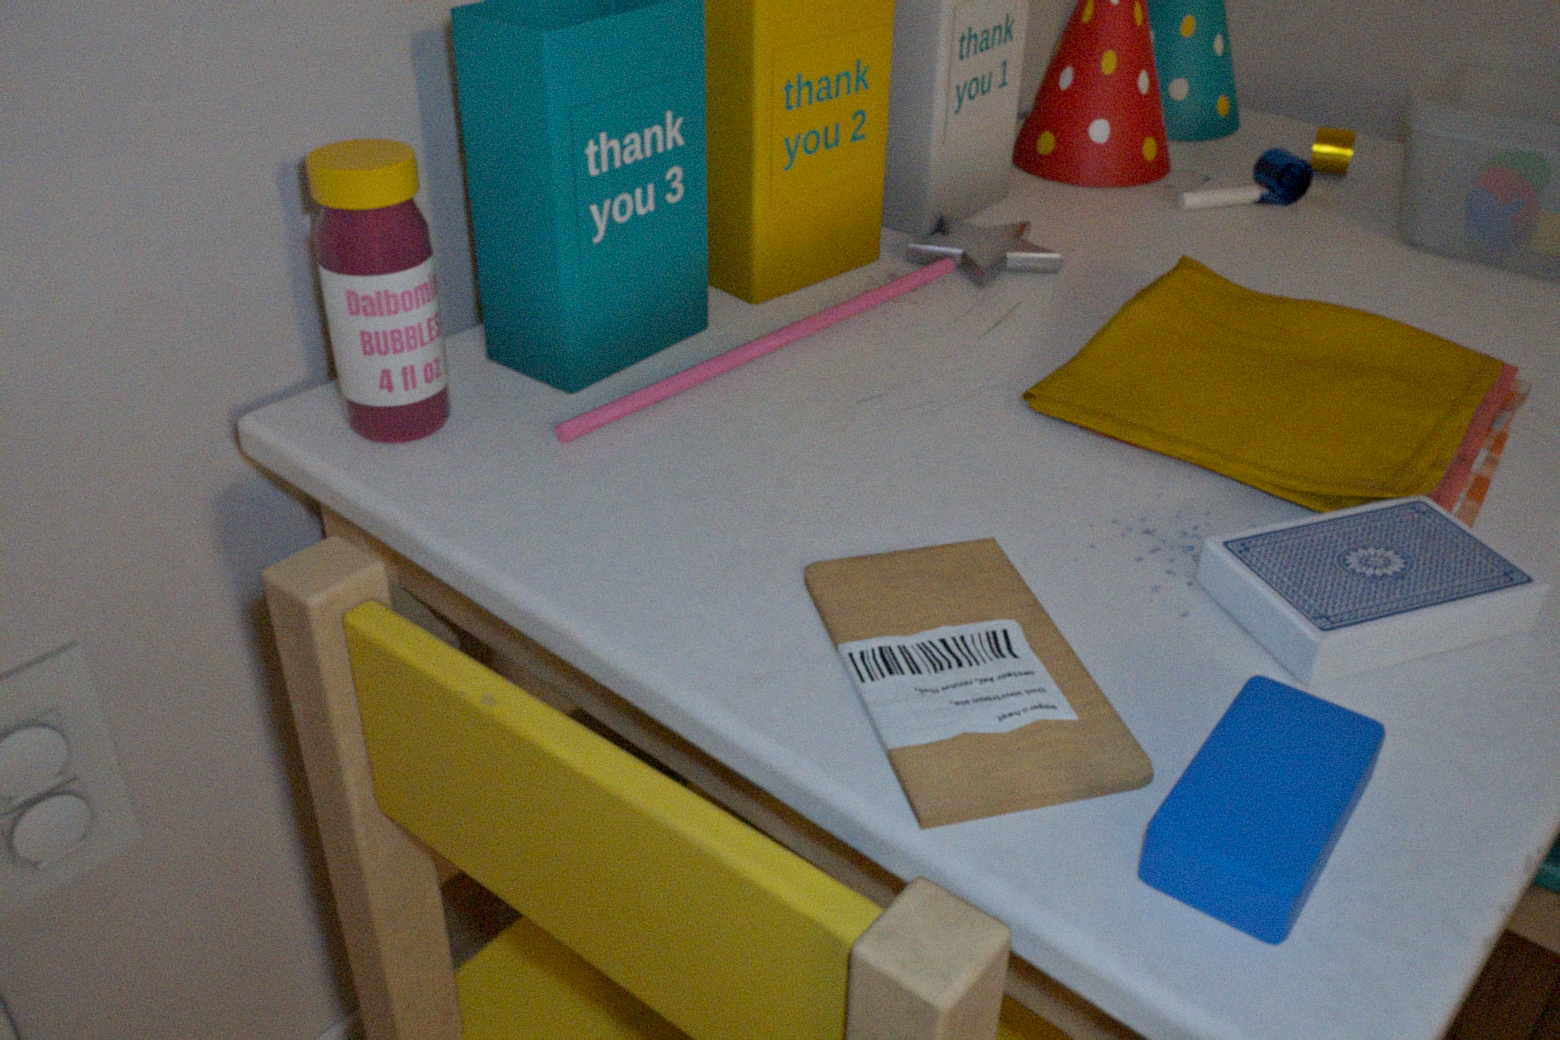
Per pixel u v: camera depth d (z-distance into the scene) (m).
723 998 0.381
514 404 0.577
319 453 0.540
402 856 0.501
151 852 0.658
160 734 0.637
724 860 0.352
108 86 0.512
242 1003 0.741
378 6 0.583
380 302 0.513
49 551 0.563
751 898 0.351
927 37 0.690
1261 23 0.971
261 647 0.662
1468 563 0.457
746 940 0.361
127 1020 0.686
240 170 0.564
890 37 0.654
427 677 0.413
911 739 0.401
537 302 0.571
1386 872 0.366
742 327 0.645
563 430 0.541
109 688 0.608
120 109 0.519
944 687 0.421
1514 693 0.430
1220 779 0.366
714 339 0.634
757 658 0.438
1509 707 0.424
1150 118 0.816
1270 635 0.442
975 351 0.628
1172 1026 0.332
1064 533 0.502
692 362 0.613
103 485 0.570
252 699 0.670
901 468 0.539
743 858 0.351
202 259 0.566
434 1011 0.550
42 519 0.555
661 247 0.595
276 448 0.549
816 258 0.681
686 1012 0.398
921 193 0.732
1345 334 0.610
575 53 0.518
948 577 0.470
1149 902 0.356
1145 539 0.500
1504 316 0.673
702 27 0.567
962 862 0.367
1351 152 0.826
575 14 0.582
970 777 0.388
